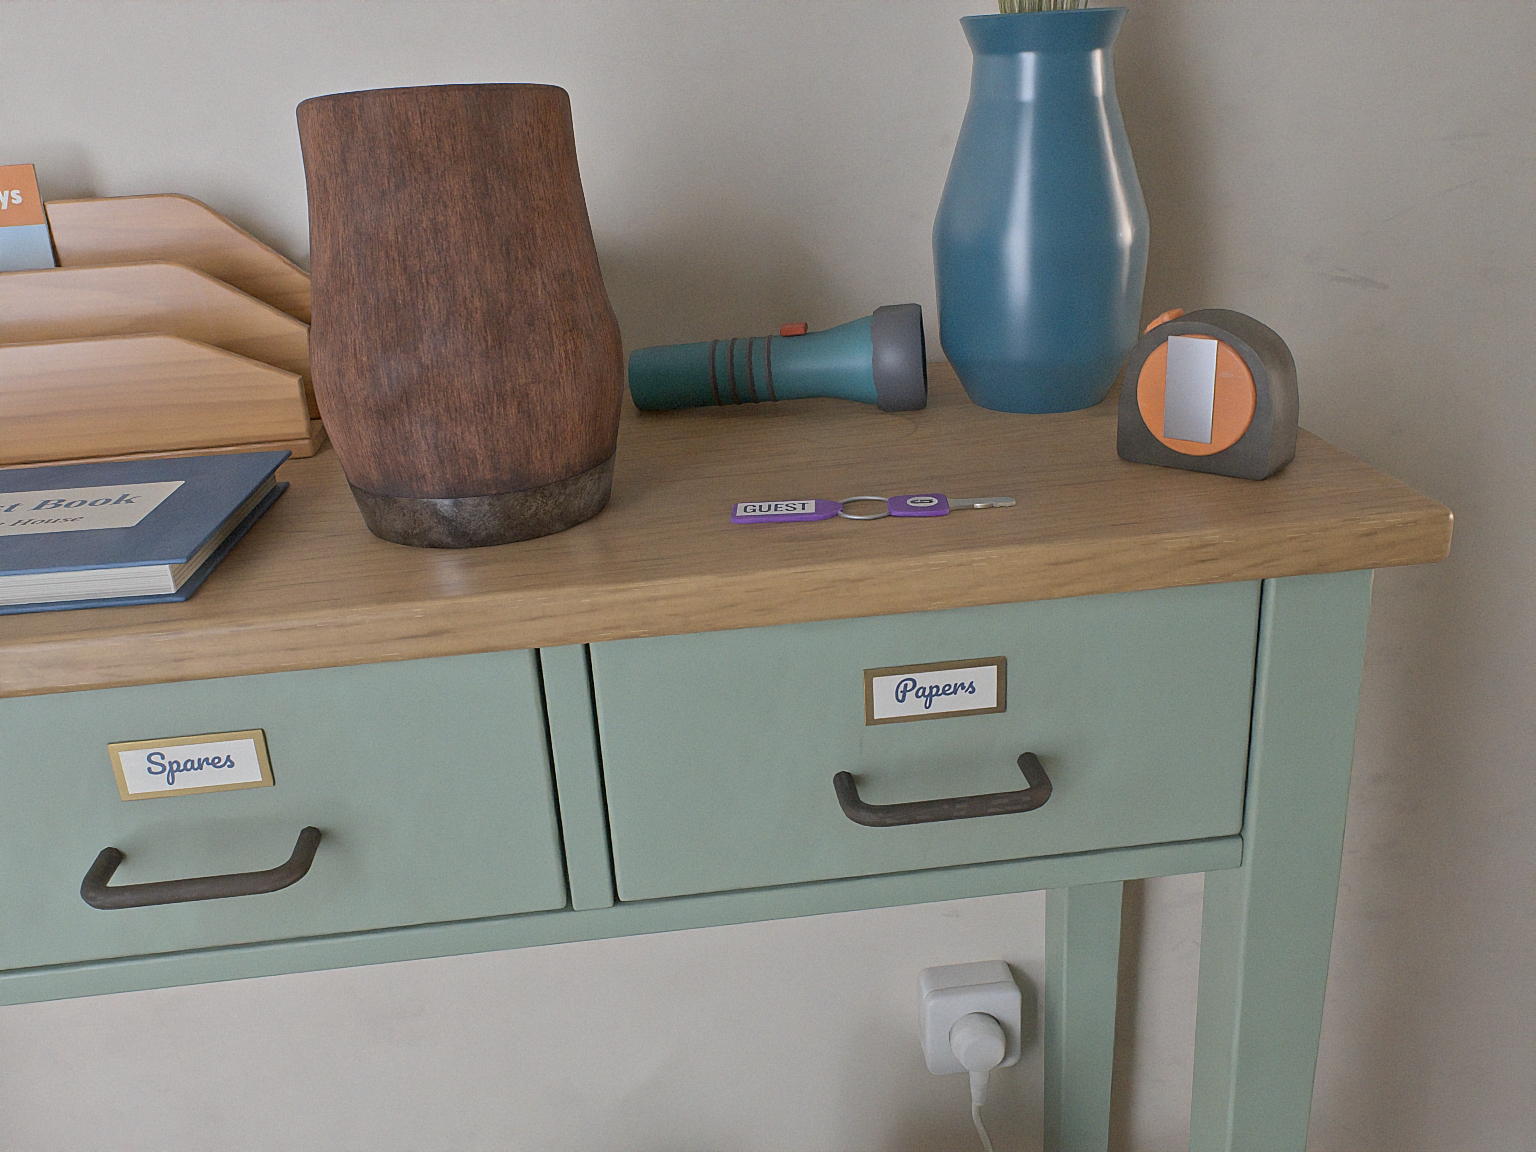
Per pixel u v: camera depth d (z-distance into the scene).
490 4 0.751
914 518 0.570
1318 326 0.868
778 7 0.767
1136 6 0.787
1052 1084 1.016
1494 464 0.915
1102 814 0.603
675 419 0.742
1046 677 0.576
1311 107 0.818
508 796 0.569
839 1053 1.033
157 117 0.753
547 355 0.539
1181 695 0.586
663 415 0.752
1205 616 0.573
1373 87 0.818
